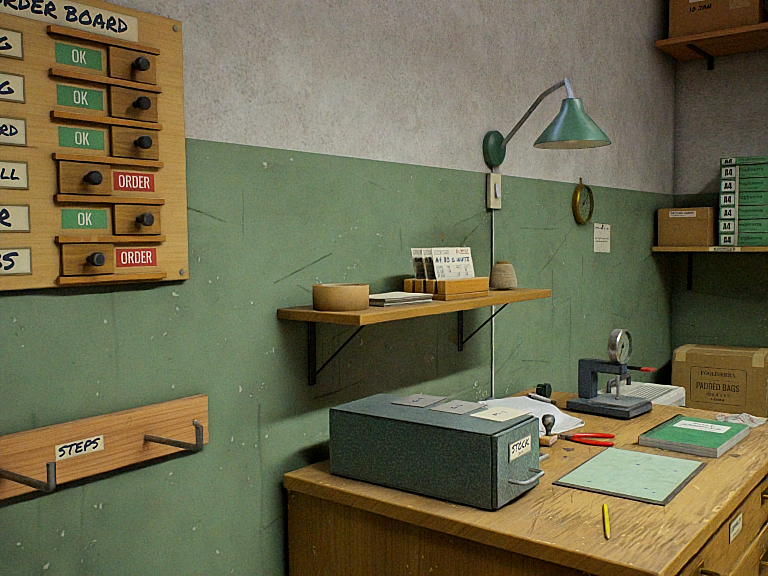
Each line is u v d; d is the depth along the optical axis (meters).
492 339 2.193
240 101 1.434
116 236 1.210
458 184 2.035
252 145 1.461
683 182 3.405
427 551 1.322
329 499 1.445
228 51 1.408
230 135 1.418
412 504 1.339
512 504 1.334
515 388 2.322
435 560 1.312
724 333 3.334
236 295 1.442
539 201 2.407
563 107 1.771
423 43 1.889
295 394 1.575
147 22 1.255
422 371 1.932
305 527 1.507
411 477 1.392
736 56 3.240
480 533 1.238
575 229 2.625
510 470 1.326
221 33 1.394
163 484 1.326
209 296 1.392
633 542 1.164
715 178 3.320
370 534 1.402
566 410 2.046
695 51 3.159
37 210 1.120
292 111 1.542
